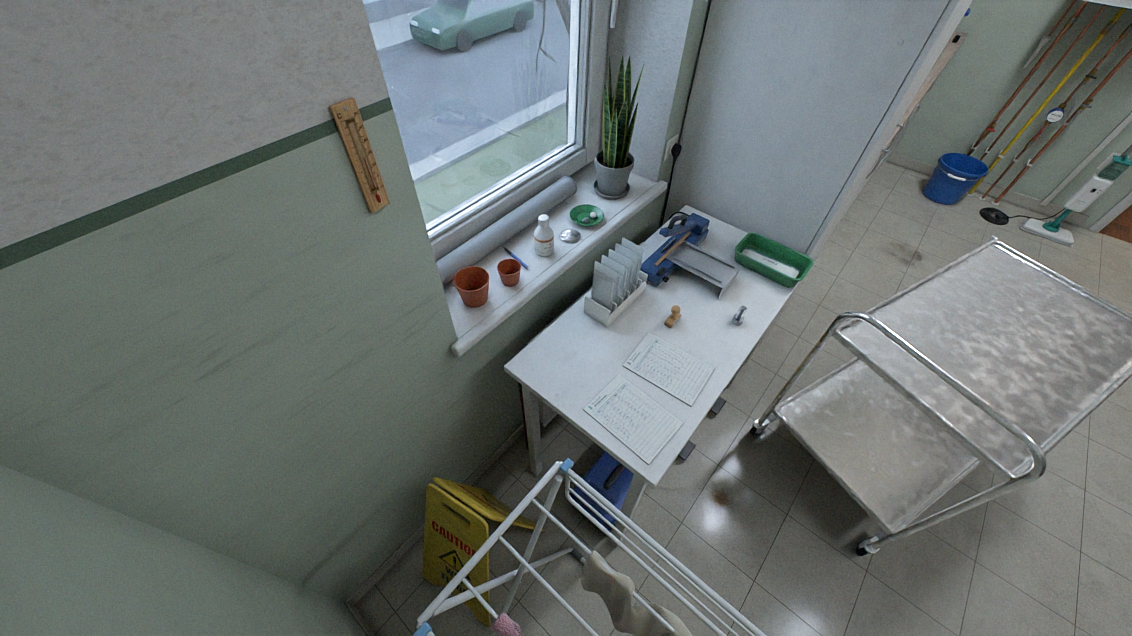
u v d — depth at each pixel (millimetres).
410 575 1583
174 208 562
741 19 1283
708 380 1201
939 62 2453
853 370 1889
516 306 1284
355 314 880
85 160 479
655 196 1666
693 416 1130
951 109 3036
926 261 2701
